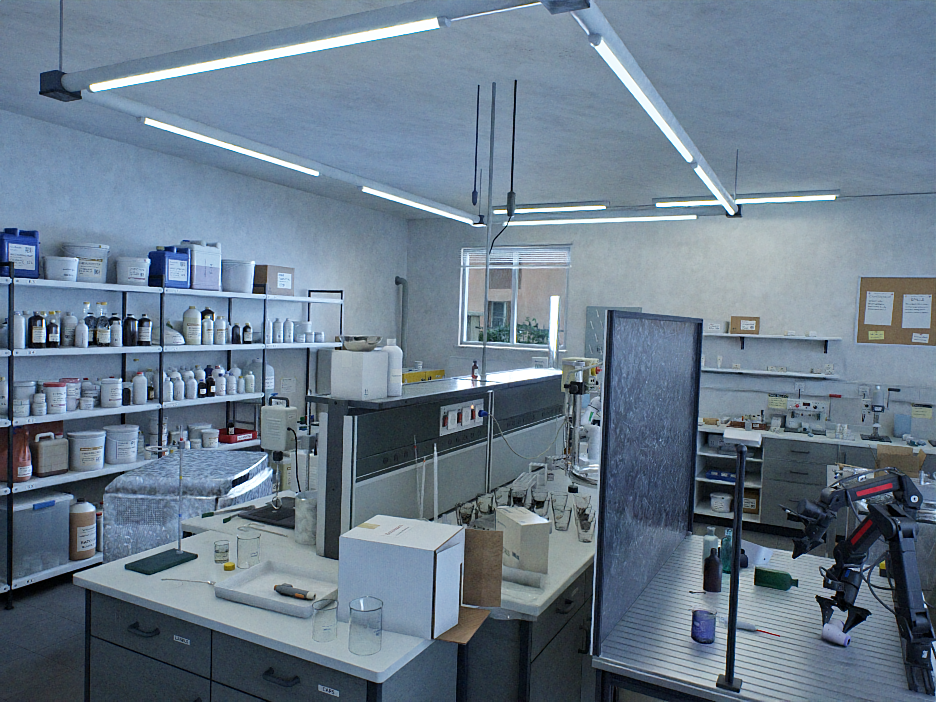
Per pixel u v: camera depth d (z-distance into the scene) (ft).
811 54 10.015
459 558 6.752
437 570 6.437
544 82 11.573
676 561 9.330
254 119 14.404
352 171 19.262
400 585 6.554
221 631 6.680
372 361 8.667
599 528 6.541
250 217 20.601
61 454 14.543
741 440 6.001
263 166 19.012
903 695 6.069
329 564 8.329
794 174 17.734
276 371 21.915
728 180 18.727
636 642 6.905
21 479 13.775
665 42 9.771
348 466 8.384
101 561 15.241
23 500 14.125
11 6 9.337
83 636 12.536
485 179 19.722
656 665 6.461
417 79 11.643
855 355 21.084
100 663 7.685
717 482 20.809
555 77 11.319
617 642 6.910
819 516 7.977
